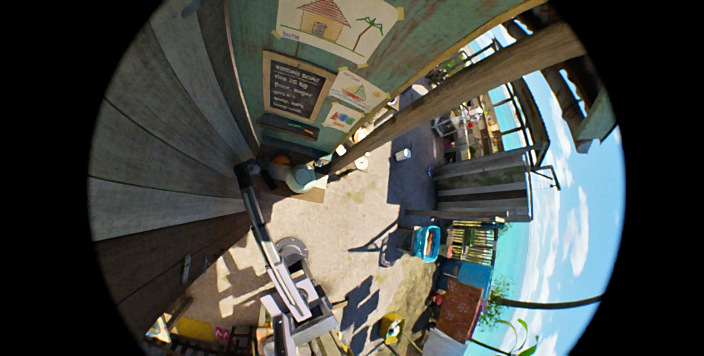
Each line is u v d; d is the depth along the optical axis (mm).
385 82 476
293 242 1735
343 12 237
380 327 2202
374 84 494
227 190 716
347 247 2124
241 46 305
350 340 1928
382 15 236
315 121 797
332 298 1913
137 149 114
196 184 390
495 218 1177
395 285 2490
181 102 211
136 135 103
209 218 529
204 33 158
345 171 2019
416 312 2734
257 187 957
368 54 367
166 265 214
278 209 1736
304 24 269
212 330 1004
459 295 1279
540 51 101
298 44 345
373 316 2199
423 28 249
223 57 293
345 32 297
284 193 1048
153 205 183
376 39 311
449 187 2865
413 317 2680
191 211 372
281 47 341
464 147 3093
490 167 2123
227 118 509
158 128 162
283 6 205
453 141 3863
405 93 3223
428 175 3202
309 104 615
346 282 2050
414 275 2751
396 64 389
